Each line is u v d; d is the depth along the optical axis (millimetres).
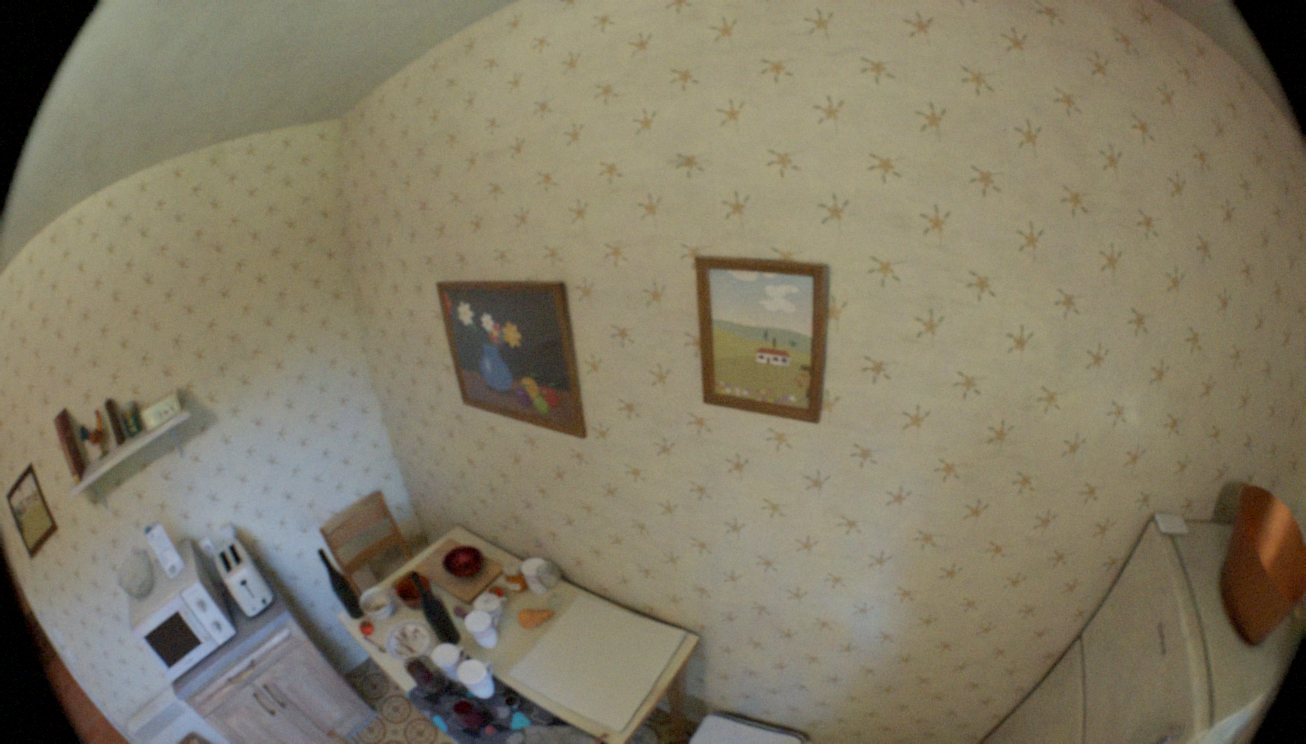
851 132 641
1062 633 699
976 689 882
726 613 1213
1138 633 380
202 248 942
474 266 1182
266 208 1167
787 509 983
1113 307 491
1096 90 356
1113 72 312
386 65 972
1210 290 326
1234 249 246
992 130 513
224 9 249
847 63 588
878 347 763
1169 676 216
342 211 1499
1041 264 553
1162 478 485
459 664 1039
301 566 1472
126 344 674
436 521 1974
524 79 885
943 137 565
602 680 1096
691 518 1130
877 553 908
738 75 686
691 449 1049
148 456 791
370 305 1583
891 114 593
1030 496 685
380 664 1062
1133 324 472
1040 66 405
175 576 727
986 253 603
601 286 1002
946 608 861
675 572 1242
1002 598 775
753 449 969
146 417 728
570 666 1140
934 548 833
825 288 746
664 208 862
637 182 866
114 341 614
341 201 1481
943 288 666
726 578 1156
